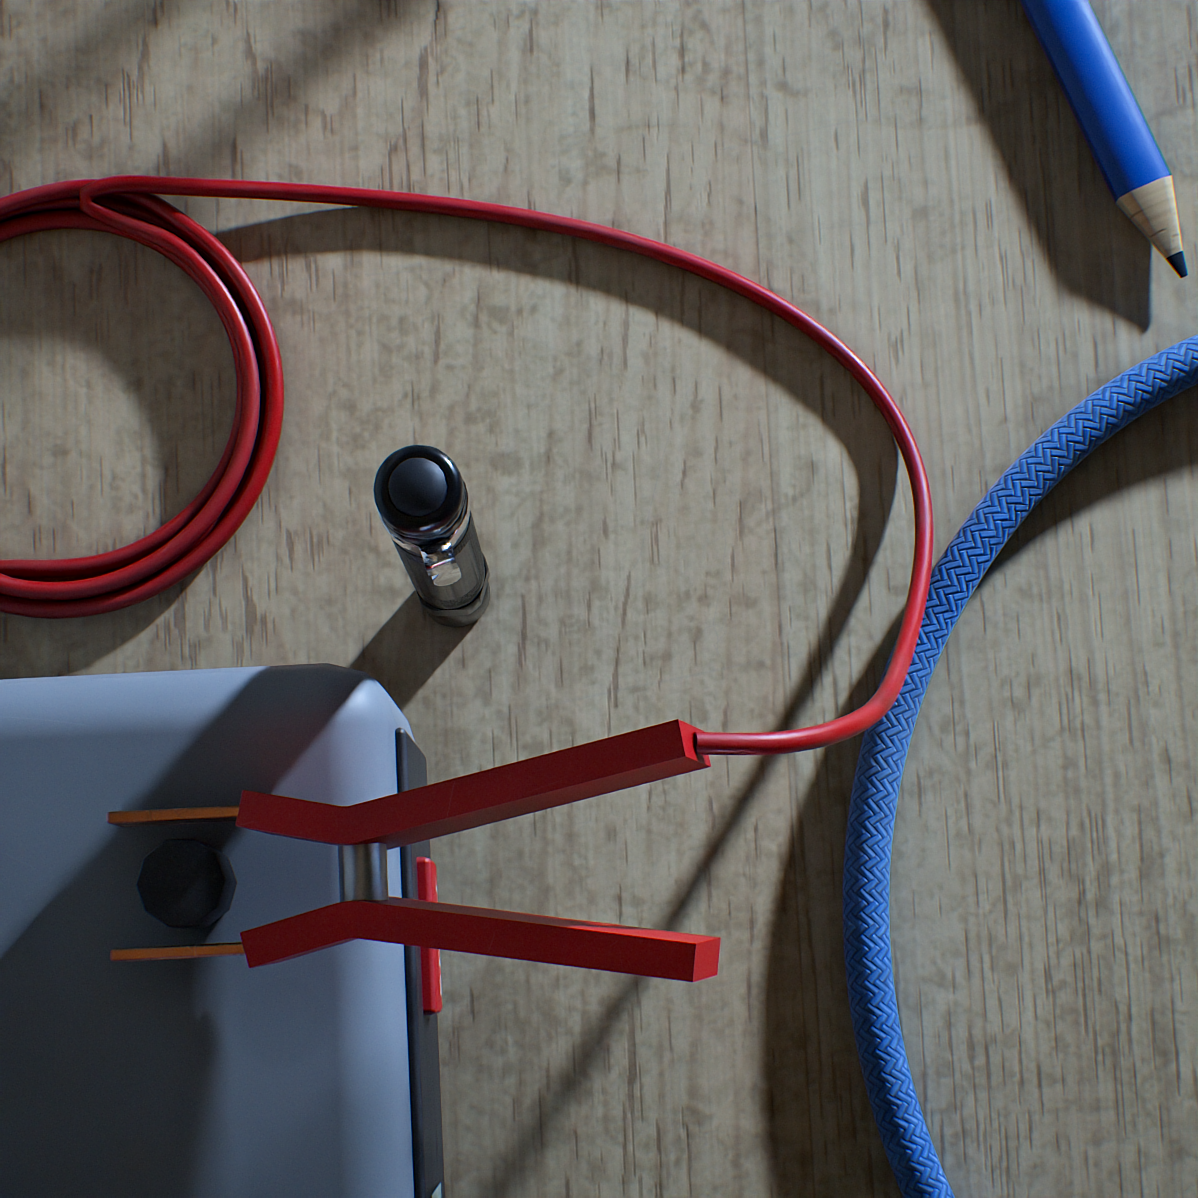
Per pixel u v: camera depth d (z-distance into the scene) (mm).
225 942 465
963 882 551
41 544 560
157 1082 462
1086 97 565
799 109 572
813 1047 547
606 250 568
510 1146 544
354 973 465
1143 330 566
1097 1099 545
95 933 465
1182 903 550
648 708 555
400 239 568
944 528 560
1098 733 555
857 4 575
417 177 570
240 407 560
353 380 564
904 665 500
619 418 563
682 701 556
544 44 574
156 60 573
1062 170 570
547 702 556
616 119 571
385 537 560
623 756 433
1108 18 574
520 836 552
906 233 568
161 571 556
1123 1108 545
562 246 568
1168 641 557
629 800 553
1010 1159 544
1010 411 564
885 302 566
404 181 570
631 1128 545
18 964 464
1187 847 552
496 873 551
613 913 550
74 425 563
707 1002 548
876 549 560
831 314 566
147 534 560
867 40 574
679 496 561
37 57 573
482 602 544
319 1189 459
